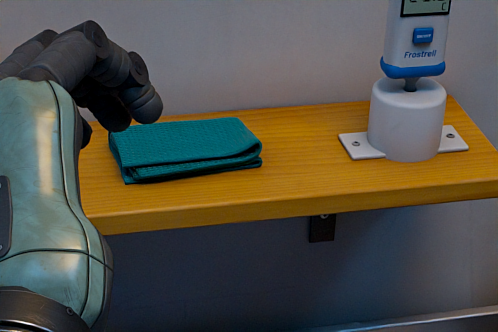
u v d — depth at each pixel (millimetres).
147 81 667
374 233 1243
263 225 1202
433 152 1073
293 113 1123
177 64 1086
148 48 1070
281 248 1223
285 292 1254
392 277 1280
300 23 1095
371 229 1239
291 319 1275
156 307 1222
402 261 1272
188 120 1066
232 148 1033
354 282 1270
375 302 1292
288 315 1271
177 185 1014
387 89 1057
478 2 1131
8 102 579
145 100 667
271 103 1131
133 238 1171
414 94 1053
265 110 1124
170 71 1087
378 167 1057
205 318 1245
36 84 583
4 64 619
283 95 1130
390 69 1033
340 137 1086
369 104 1145
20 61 623
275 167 1046
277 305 1260
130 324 1225
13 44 1037
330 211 1029
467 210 1258
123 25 1053
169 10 1056
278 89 1125
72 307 545
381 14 1111
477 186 1055
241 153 1037
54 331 528
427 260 1279
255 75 1111
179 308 1230
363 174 1046
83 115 1089
